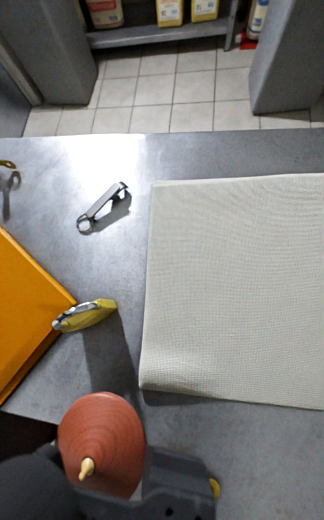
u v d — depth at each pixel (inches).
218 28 52.54
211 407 7.50
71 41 48.84
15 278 9.57
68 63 49.48
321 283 7.90
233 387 7.48
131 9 59.86
